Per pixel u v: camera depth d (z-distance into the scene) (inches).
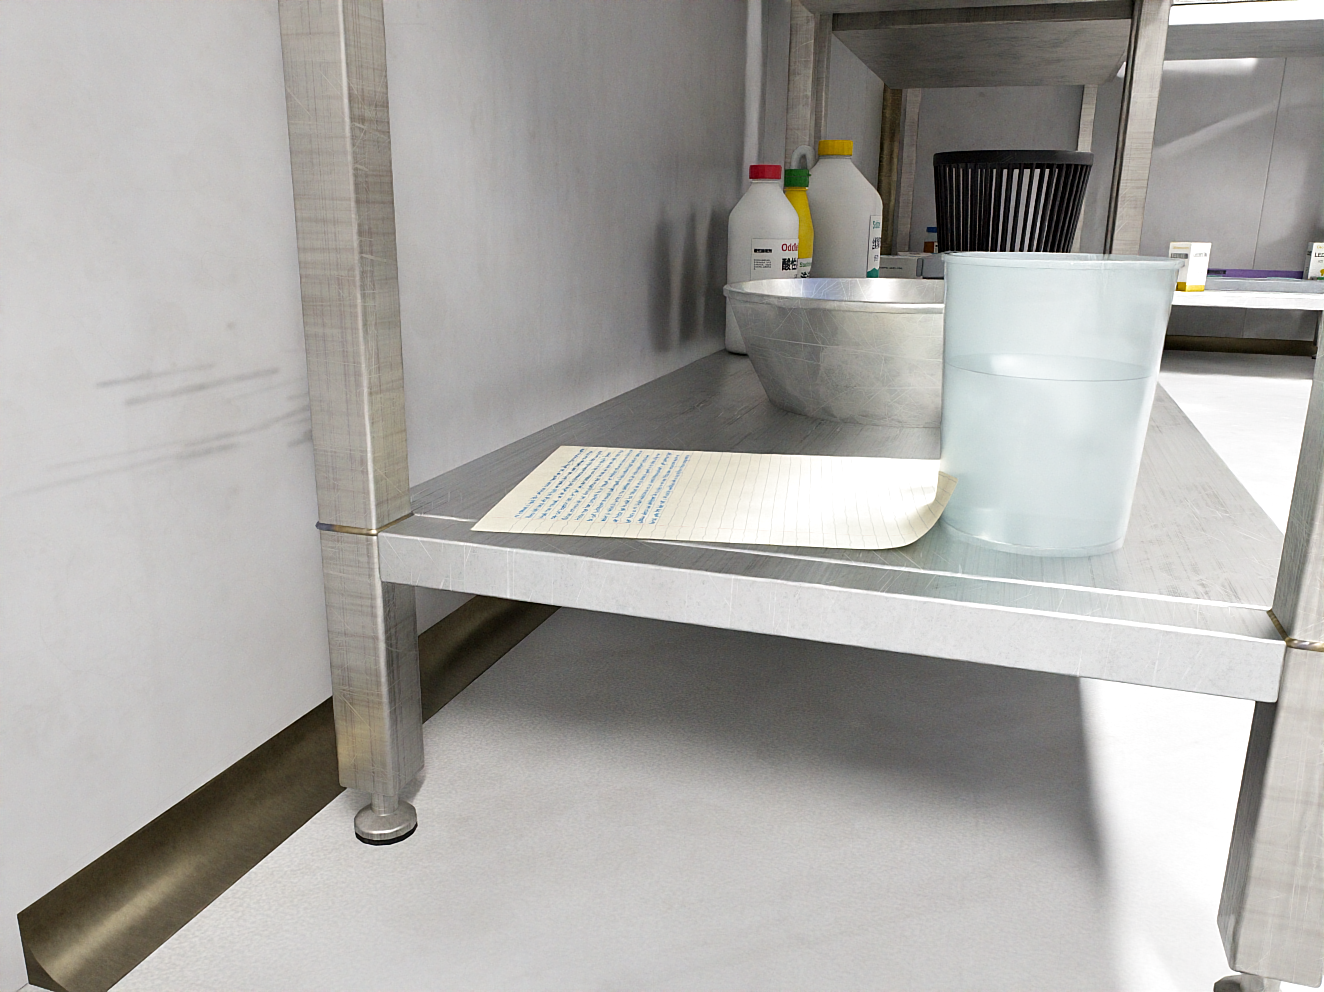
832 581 19.83
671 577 20.55
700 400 38.53
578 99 40.73
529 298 38.29
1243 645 17.50
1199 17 90.45
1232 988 19.85
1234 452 67.51
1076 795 27.32
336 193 20.78
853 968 20.96
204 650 23.99
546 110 38.15
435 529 22.74
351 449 22.19
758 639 37.05
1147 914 22.70
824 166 58.28
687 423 34.33
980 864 24.37
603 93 43.02
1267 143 112.63
